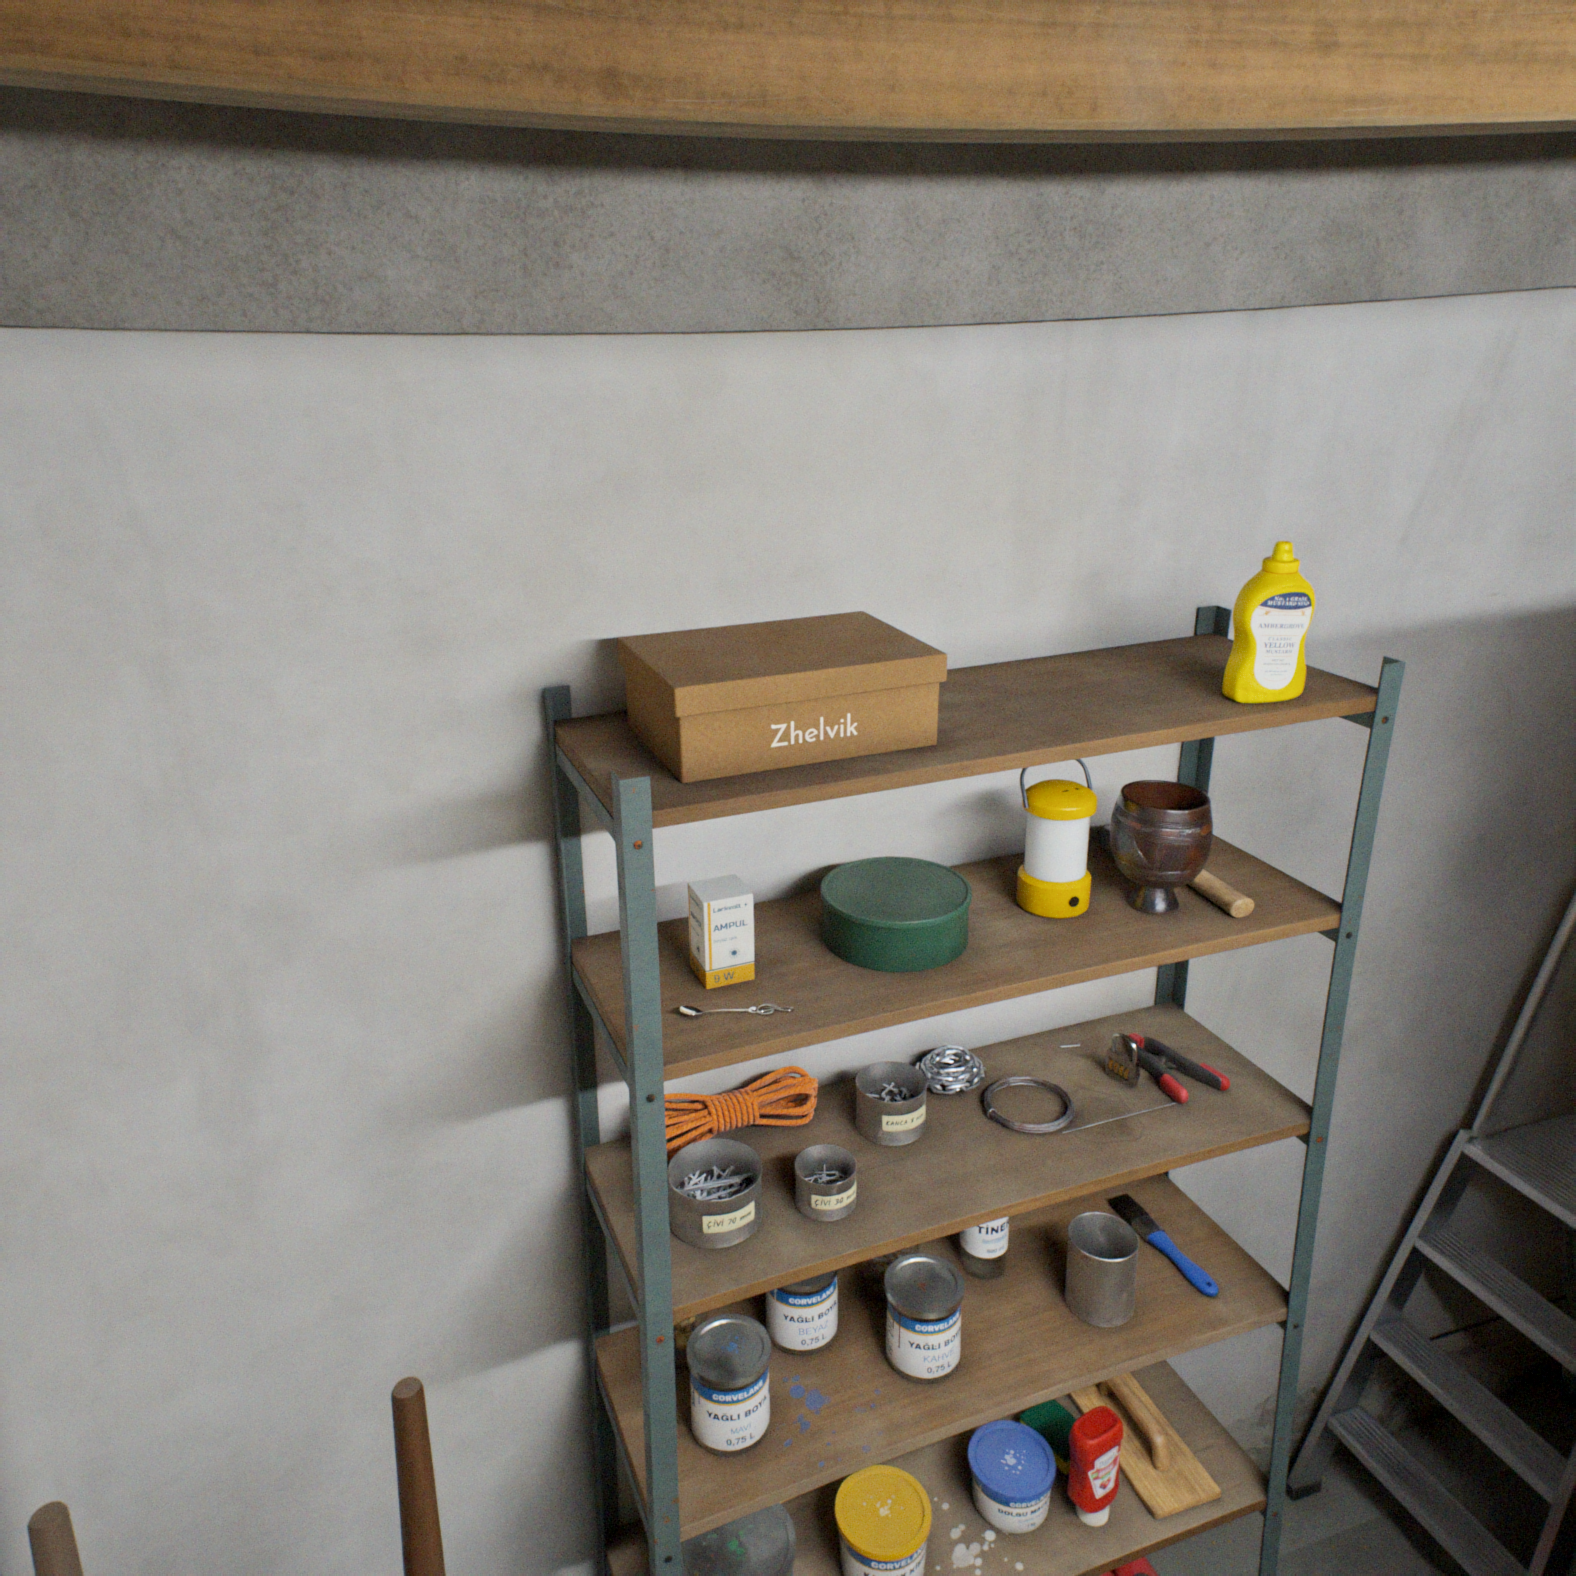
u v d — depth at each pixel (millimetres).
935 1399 1833
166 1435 1728
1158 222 1547
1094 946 1676
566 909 1653
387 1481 1885
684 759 1380
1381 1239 2609
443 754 1563
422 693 1529
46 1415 1657
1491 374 1988
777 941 1689
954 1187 1736
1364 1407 2764
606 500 1536
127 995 1520
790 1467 1737
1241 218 1588
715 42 599
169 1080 1572
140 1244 1628
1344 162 1617
